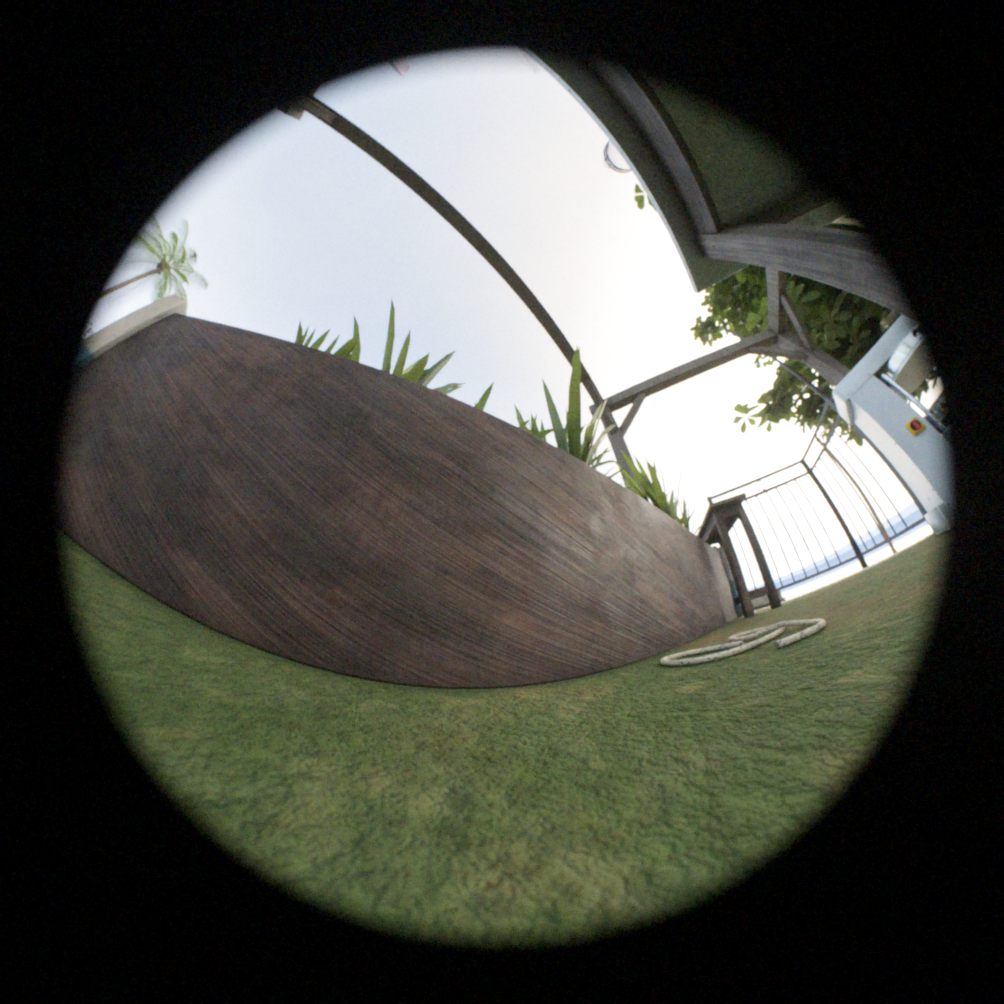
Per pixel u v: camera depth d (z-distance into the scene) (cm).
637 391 160.1
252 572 13.7
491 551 29.9
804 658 6.8
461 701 14.9
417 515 27.0
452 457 34.3
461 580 25.9
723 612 72.3
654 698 12.1
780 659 9.1
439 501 29.6
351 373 31.6
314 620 15.5
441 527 28.0
